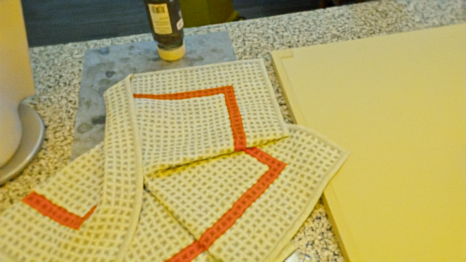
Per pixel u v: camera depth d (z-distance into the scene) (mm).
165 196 405
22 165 446
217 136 456
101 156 448
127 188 403
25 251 377
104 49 608
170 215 398
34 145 464
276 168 433
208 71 557
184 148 444
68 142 479
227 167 434
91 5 2507
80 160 439
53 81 561
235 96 519
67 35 2282
